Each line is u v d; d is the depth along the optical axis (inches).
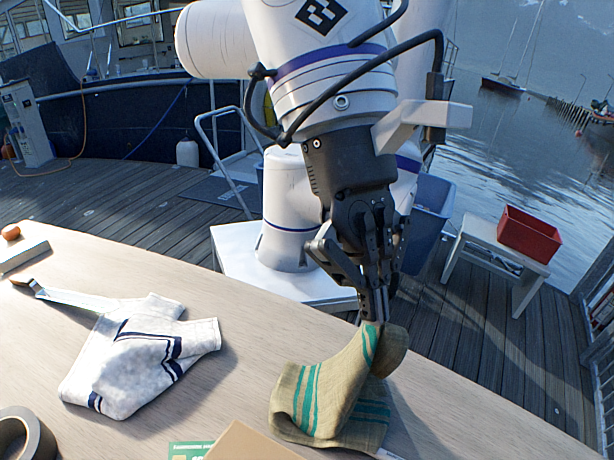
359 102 6.74
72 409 18.02
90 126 142.75
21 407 15.91
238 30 9.21
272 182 26.10
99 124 139.85
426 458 15.97
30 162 145.47
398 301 71.89
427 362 19.33
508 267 81.28
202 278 23.89
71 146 159.84
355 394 14.26
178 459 16.23
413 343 64.82
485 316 70.82
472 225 65.06
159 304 21.47
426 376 18.75
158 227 91.88
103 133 143.99
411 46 4.75
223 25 9.24
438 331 66.82
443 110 5.41
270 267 32.89
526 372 60.72
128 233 90.95
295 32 5.87
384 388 18.21
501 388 58.64
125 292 23.39
